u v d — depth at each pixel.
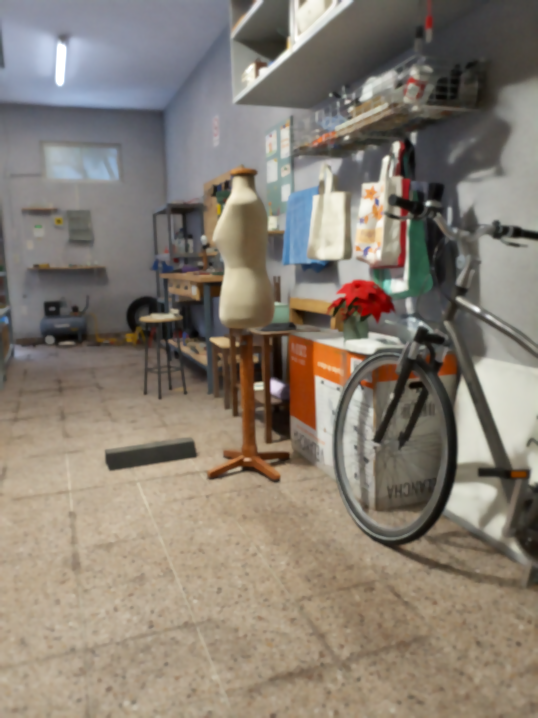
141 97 7.137
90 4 4.541
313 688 1.422
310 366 2.876
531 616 1.681
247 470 2.904
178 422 3.802
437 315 2.590
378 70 2.871
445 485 1.844
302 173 3.802
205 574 1.951
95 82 6.500
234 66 3.427
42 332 7.587
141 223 8.049
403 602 1.765
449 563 1.981
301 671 1.481
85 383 5.117
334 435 2.432
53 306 7.559
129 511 2.460
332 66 2.833
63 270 7.798
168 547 2.142
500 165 2.162
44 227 7.642
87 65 5.936
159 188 8.062
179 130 6.982
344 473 2.369
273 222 3.966
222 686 1.436
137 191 7.969
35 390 4.882
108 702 1.393
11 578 1.957
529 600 1.759
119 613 1.746
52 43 5.322
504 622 1.657
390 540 2.056
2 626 1.697
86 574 1.970
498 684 1.419
